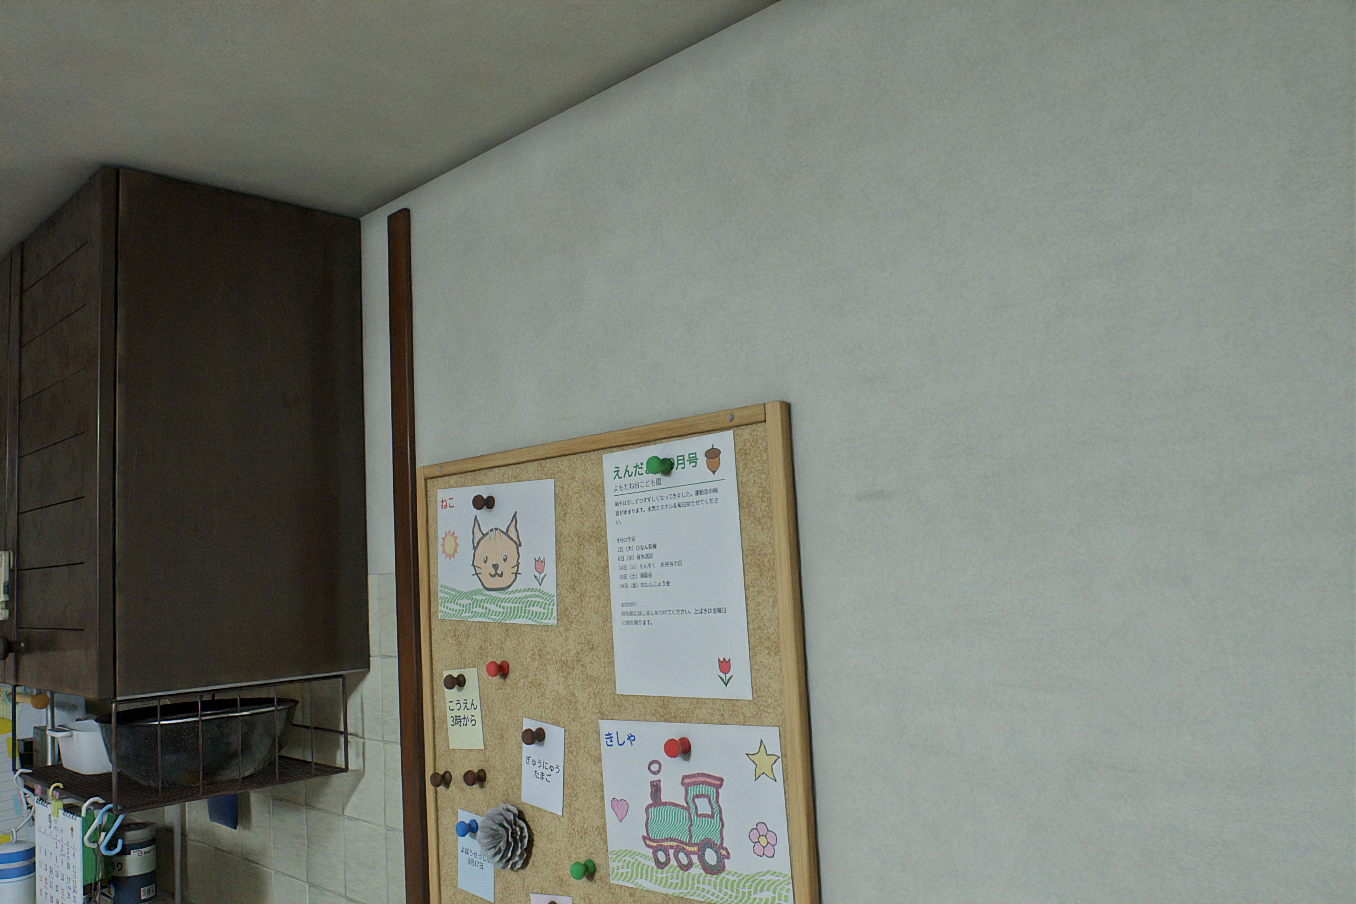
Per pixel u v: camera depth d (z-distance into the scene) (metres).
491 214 1.329
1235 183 0.721
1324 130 0.682
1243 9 0.720
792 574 0.959
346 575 1.476
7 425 1.553
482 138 1.300
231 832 1.790
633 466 1.111
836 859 0.928
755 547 0.993
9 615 1.503
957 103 0.875
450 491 1.344
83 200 1.346
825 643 0.947
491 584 1.275
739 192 1.040
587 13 1.018
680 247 1.094
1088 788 0.775
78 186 1.369
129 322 1.294
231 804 1.702
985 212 0.854
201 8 0.964
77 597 1.295
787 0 1.007
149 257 1.320
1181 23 0.749
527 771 1.214
